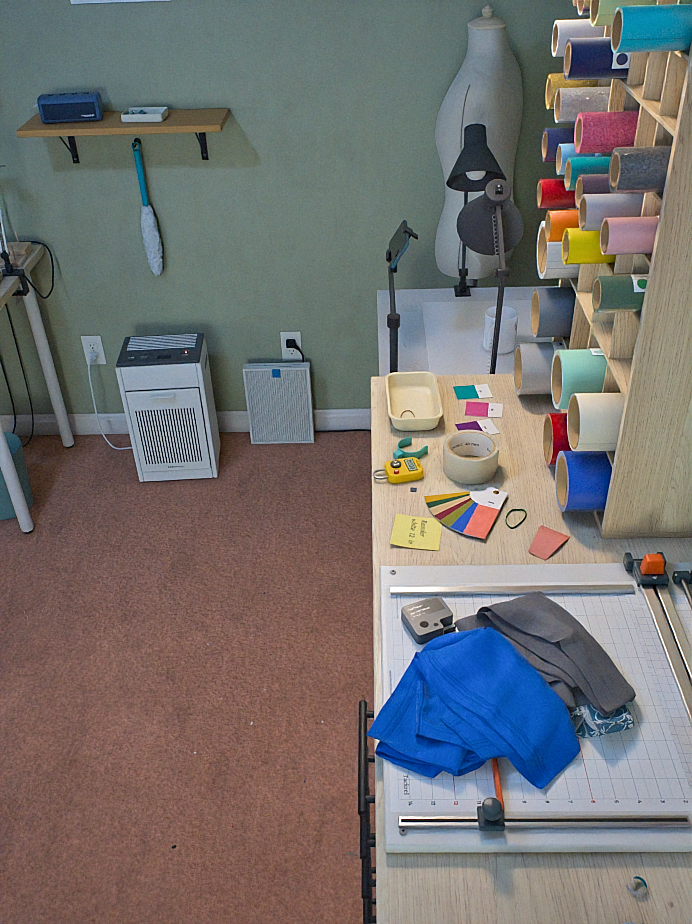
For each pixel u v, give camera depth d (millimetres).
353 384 3120
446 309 2347
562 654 1076
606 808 954
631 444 1233
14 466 2655
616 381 1247
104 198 2734
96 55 2488
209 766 2068
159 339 2842
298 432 3136
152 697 2241
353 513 2823
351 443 3148
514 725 1002
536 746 990
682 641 1130
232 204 2738
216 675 2293
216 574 2608
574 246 1250
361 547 2687
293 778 2035
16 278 2593
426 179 2682
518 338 2200
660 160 1024
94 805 1994
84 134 2434
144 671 2312
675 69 1020
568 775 988
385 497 1438
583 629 1119
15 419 3196
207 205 2742
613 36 976
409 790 979
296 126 2595
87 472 3054
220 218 2766
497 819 930
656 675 1098
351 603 2492
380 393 1706
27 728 2174
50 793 2023
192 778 2043
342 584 2557
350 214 2751
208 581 2585
